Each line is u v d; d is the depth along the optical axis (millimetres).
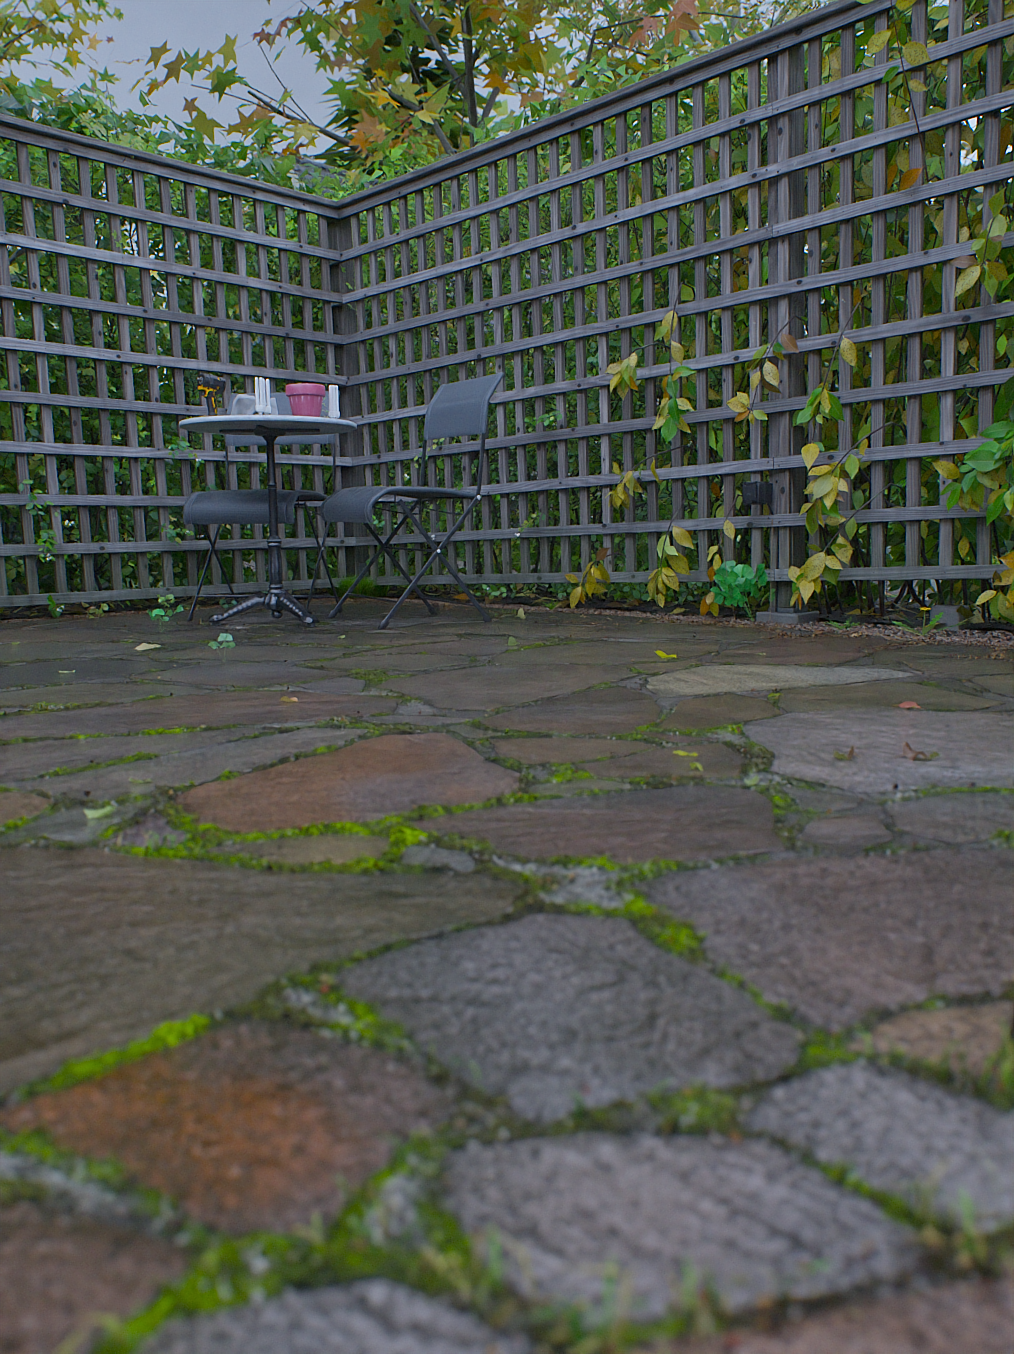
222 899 1105
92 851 1273
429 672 2797
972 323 3502
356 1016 843
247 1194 622
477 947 975
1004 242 3400
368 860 1212
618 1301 534
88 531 4689
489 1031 815
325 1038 807
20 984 911
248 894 1118
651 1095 719
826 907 1066
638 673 2704
